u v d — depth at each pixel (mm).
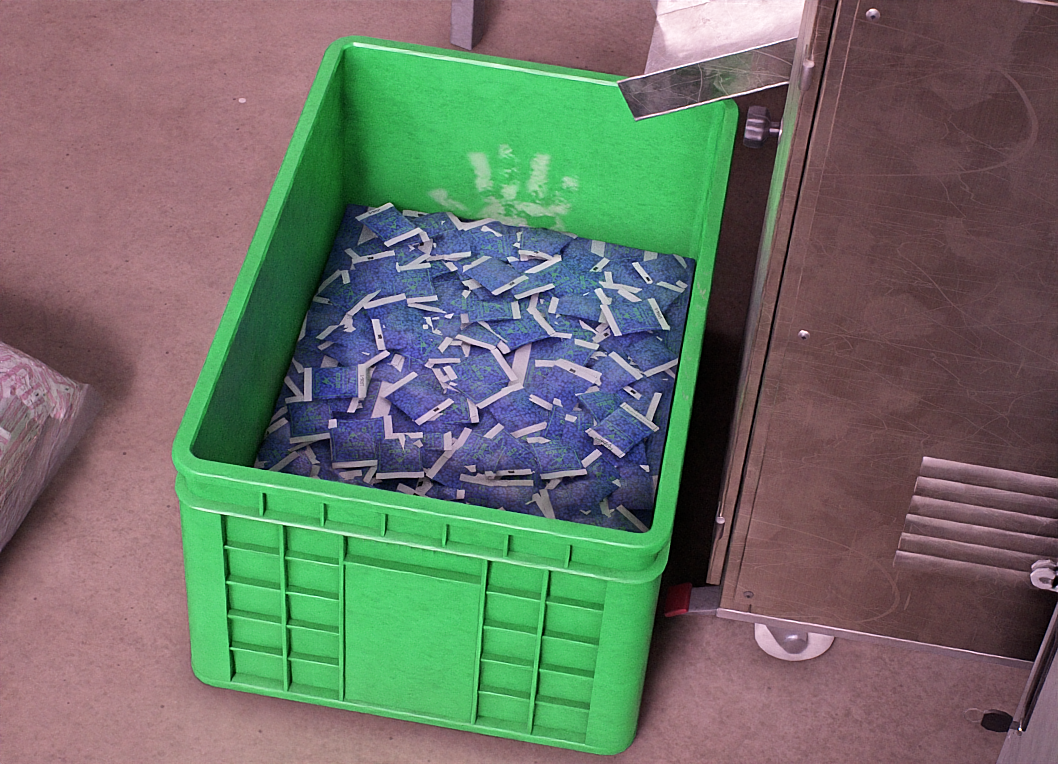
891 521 1849
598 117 2212
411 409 2110
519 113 2225
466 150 2271
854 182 1598
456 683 1943
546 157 2259
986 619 1918
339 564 1845
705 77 2005
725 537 1923
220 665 1976
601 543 1764
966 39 1494
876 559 1886
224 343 1891
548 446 2093
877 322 1691
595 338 2200
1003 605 1901
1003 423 1745
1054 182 1568
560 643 1887
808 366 1737
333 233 2303
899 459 1794
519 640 1893
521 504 2036
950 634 1940
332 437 2084
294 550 1857
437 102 2232
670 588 2065
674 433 1851
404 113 2250
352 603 1886
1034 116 1530
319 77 2155
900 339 1700
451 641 1900
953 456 1781
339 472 2054
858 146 1574
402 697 1971
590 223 2312
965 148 1559
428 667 1933
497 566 1827
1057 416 1730
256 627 1943
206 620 1933
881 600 1923
